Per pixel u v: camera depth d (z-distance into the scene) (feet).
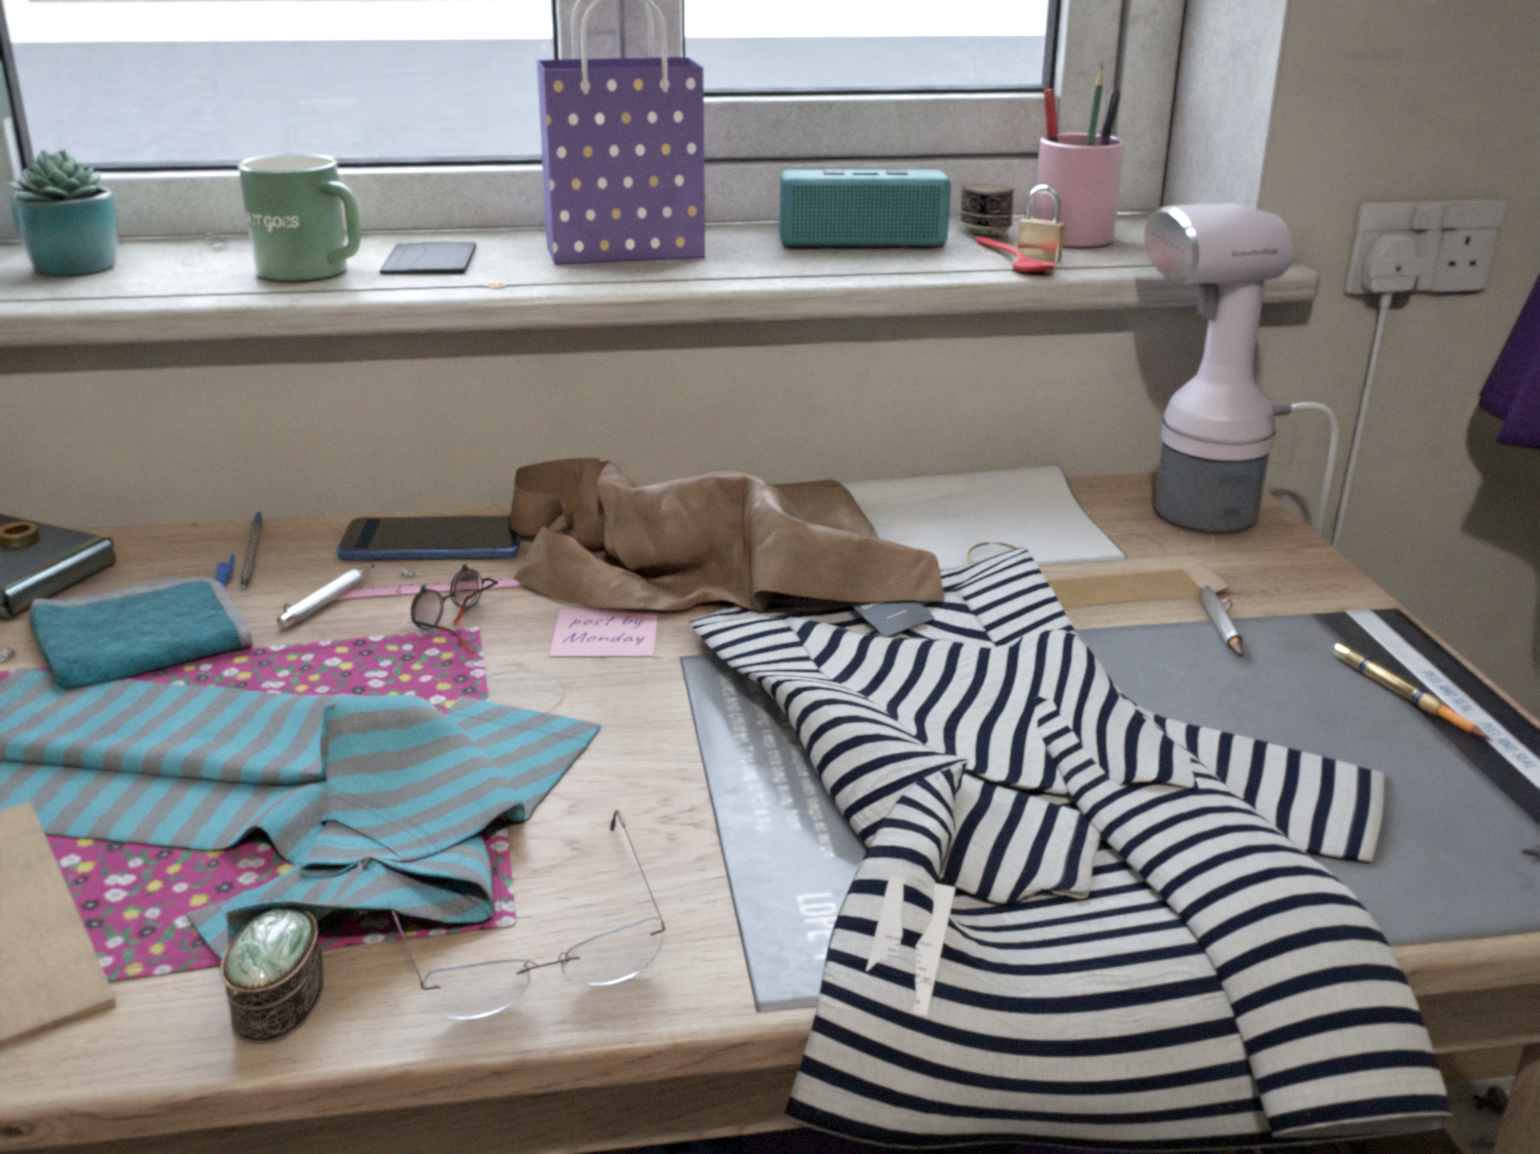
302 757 3.160
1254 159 4.576
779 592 3.958
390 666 3.574
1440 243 4.705
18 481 4.339
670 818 3.034
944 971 2.527
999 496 4.495
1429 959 2.677
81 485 4.373
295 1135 2.606
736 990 2.580
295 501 4.497
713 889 2.829
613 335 4.434
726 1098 2.728
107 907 2.757
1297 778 3.155
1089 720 3.158
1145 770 2.982
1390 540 5.182
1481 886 2.860
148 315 4.057
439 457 4.510
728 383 4.555
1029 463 4.834
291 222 4.222
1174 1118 2.531
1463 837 3.002
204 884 2.821
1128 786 2.981
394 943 2.681
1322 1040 2.482
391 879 2.693
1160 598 3.948
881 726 3.086
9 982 2.553
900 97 5.008
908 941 2.555
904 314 4.404
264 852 2.912
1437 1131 4.716
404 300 4.165
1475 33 4.458
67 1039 2.458
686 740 3.299
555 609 3.856
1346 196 4.614
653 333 4.451
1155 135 5.150
